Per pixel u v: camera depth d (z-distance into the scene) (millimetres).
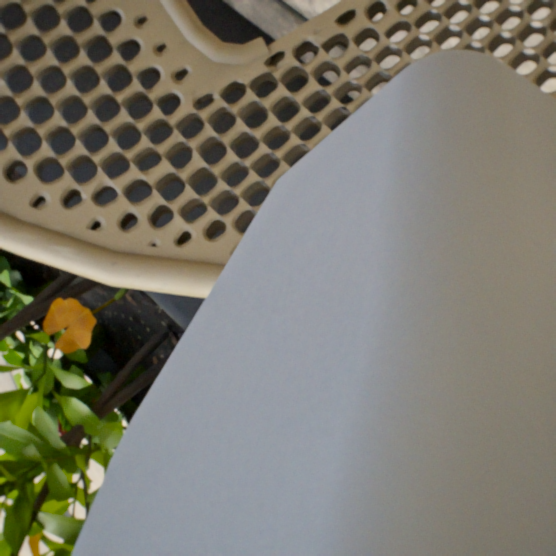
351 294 52
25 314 1674
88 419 1598
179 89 541
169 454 58
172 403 65
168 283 518
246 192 536
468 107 65
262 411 51
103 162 543
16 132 540
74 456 1518
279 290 62
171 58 542
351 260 55
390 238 53
